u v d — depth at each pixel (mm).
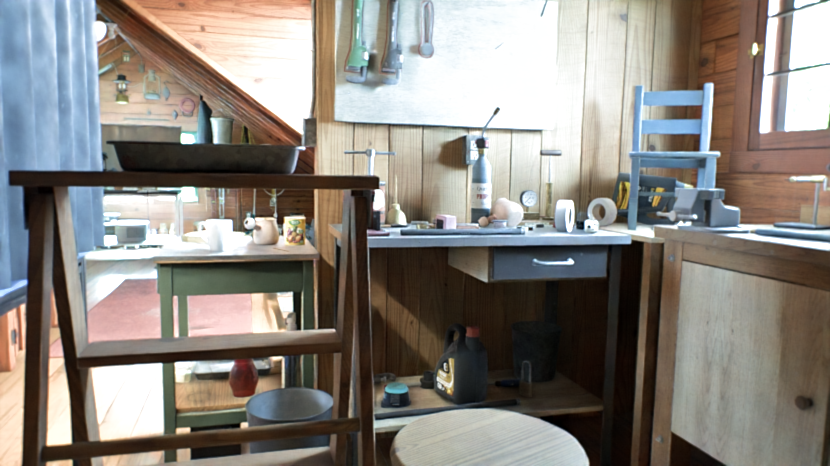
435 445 976
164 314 1947
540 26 2382
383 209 2199
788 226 1947
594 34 2484
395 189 2245
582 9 2458
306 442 1783
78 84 1381
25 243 1054
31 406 738
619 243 2039
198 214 8323
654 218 2480
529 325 2500
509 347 2531
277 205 8594
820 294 1437
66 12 1300
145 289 5269
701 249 1815
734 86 2446
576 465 915
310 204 8717
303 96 4322
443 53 2289
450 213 2399
